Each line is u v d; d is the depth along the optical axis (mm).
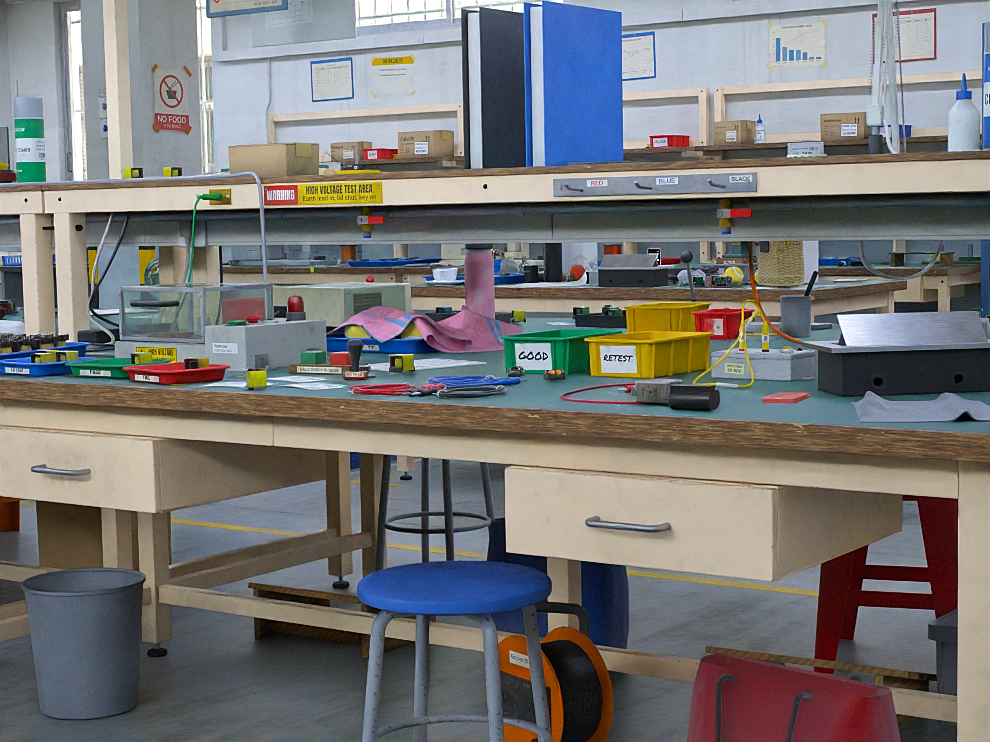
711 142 9079
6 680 4014
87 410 3064
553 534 2512
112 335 3822
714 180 3015
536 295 6465
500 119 3522
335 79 10432
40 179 4091
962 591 2194
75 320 3951
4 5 11972
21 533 5910
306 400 2701
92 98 7992
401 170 10216
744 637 4283
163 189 3754
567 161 3454
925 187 2810
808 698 2635
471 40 3486
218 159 11012
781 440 2256
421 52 10066
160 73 7903
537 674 2833
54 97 11798
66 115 11822
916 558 5202
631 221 3356
